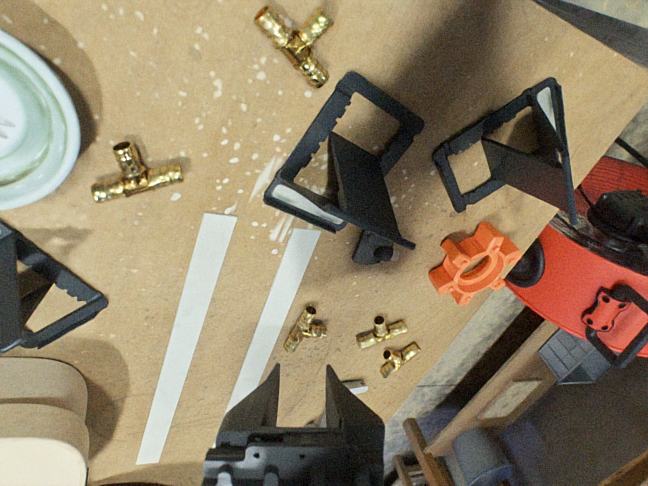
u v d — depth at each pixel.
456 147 0.318
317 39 0.235
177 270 0.316
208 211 0.294
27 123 0.219
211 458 0.196
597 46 0.304
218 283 0.336
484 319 2.180
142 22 0.215
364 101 0.278
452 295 0.416
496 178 0.345
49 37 0.208
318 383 0.465
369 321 0.423
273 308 0.369
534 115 0.317
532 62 0.297
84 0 0.203
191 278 0.322
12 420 0.282
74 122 0.212
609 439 2.171
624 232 1.176
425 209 0.353
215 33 0.228
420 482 2.969
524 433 2.569
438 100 0.293
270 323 0.379
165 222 0.289
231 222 0.302
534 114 0.316
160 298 0.328
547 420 2.459
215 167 0.275
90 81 0.224
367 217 0.250
